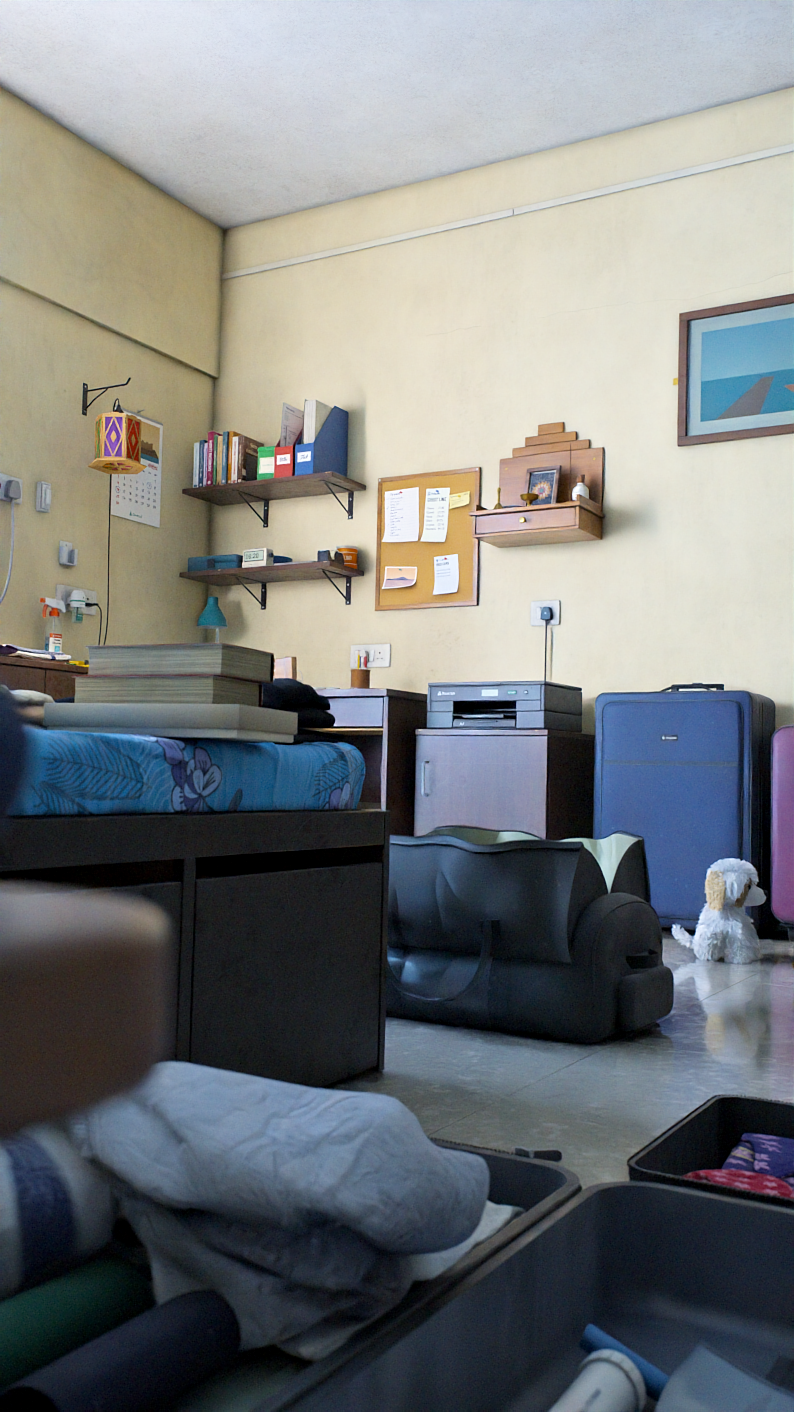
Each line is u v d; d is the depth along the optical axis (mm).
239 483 4933
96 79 4252
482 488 4677
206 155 4740
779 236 4189
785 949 3562
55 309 4553
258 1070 1679
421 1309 824
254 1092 877
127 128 4562
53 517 4530
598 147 4535
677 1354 999
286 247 5205
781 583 4108
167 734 1588
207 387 5306
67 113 4474
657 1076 1980
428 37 3961
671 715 3888
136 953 163
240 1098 867
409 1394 787
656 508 4336
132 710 1602
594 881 2312
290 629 5070
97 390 4734
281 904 1728
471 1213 850
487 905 2237
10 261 4340
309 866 2038
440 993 2304
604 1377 869
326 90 4275
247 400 5255
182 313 5131
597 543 4435
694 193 4345
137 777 1497
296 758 1794
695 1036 2301
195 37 3995
